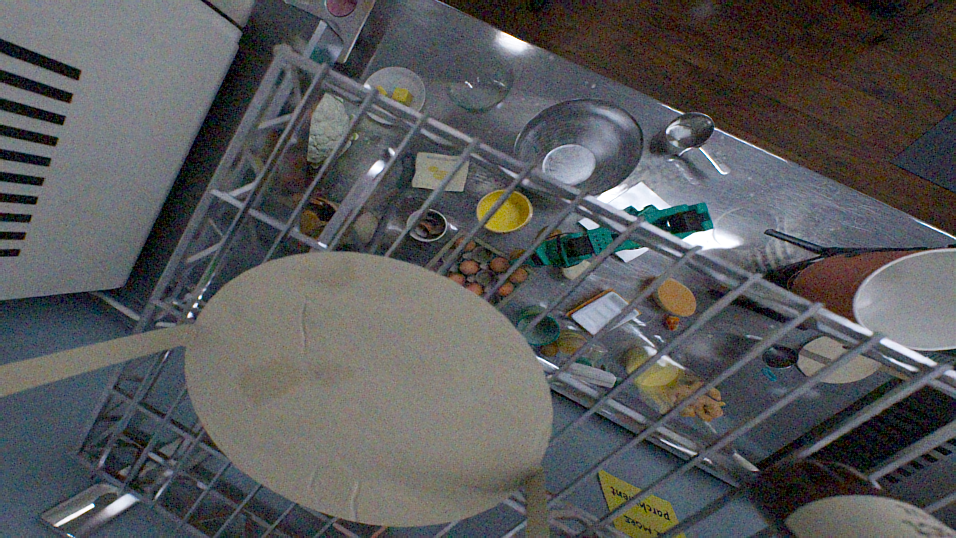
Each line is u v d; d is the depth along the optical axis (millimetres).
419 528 267
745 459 683
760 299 131
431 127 119
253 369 152
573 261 450
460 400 135
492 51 610
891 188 1251
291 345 145
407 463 147
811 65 1219
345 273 132
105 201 221
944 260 406
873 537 85
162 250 284
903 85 1182
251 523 209
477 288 661
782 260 594
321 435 153
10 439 199
